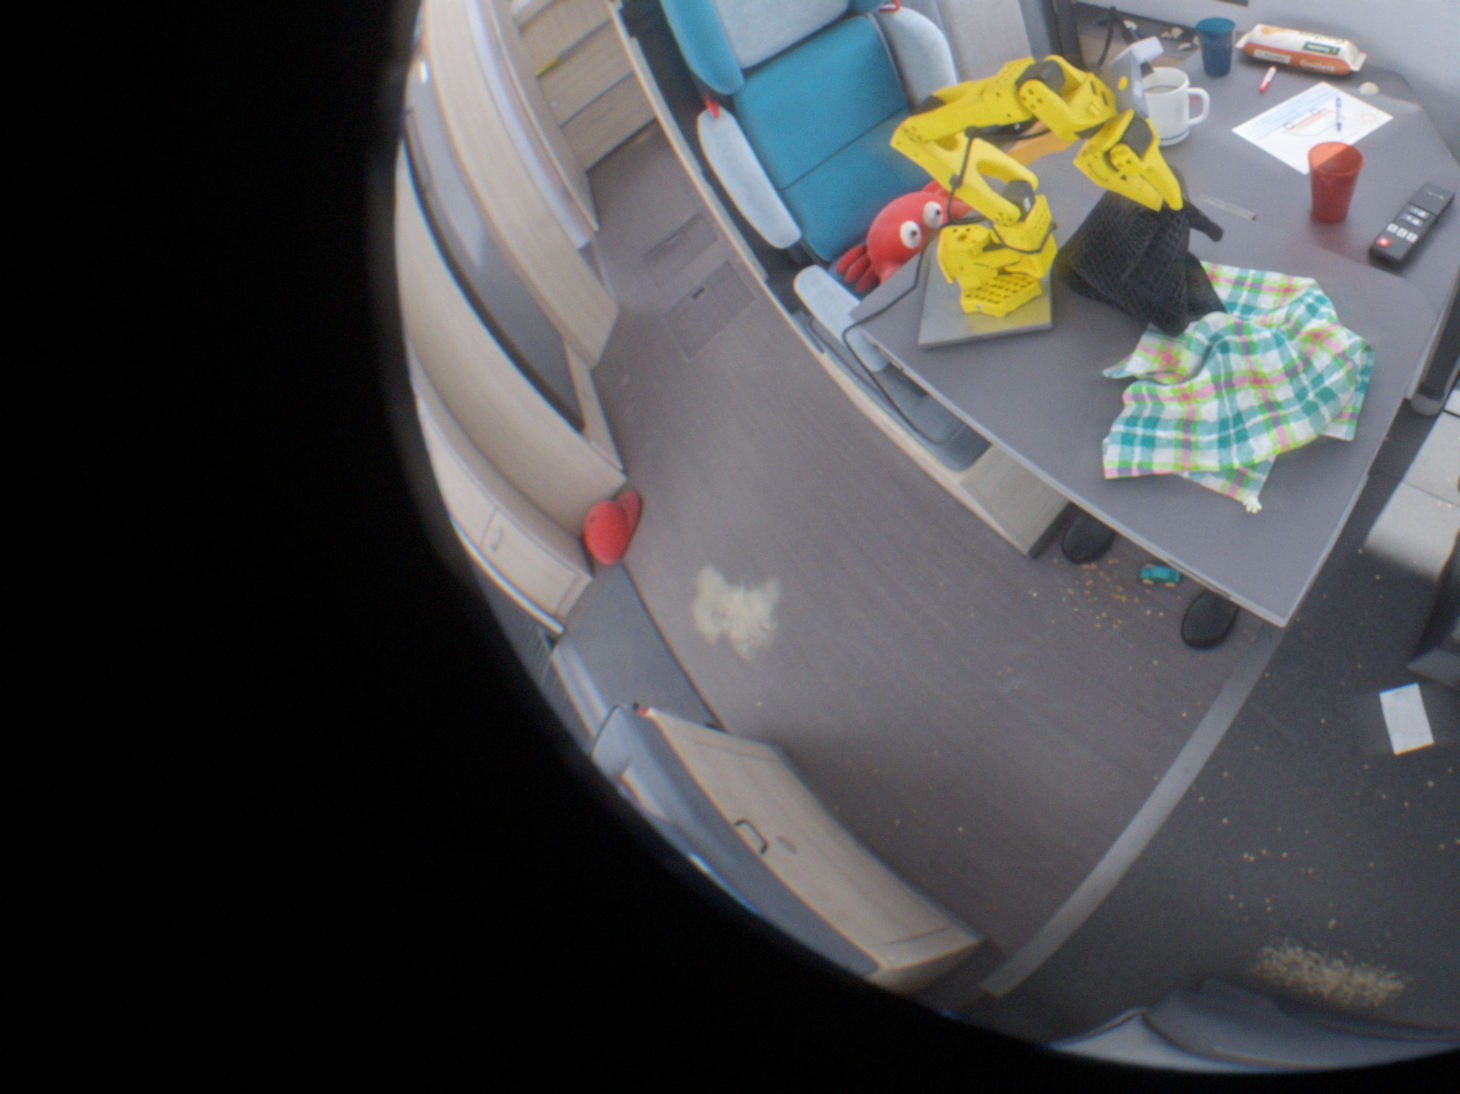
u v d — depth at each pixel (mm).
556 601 629
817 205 792
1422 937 521
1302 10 1146
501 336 676
